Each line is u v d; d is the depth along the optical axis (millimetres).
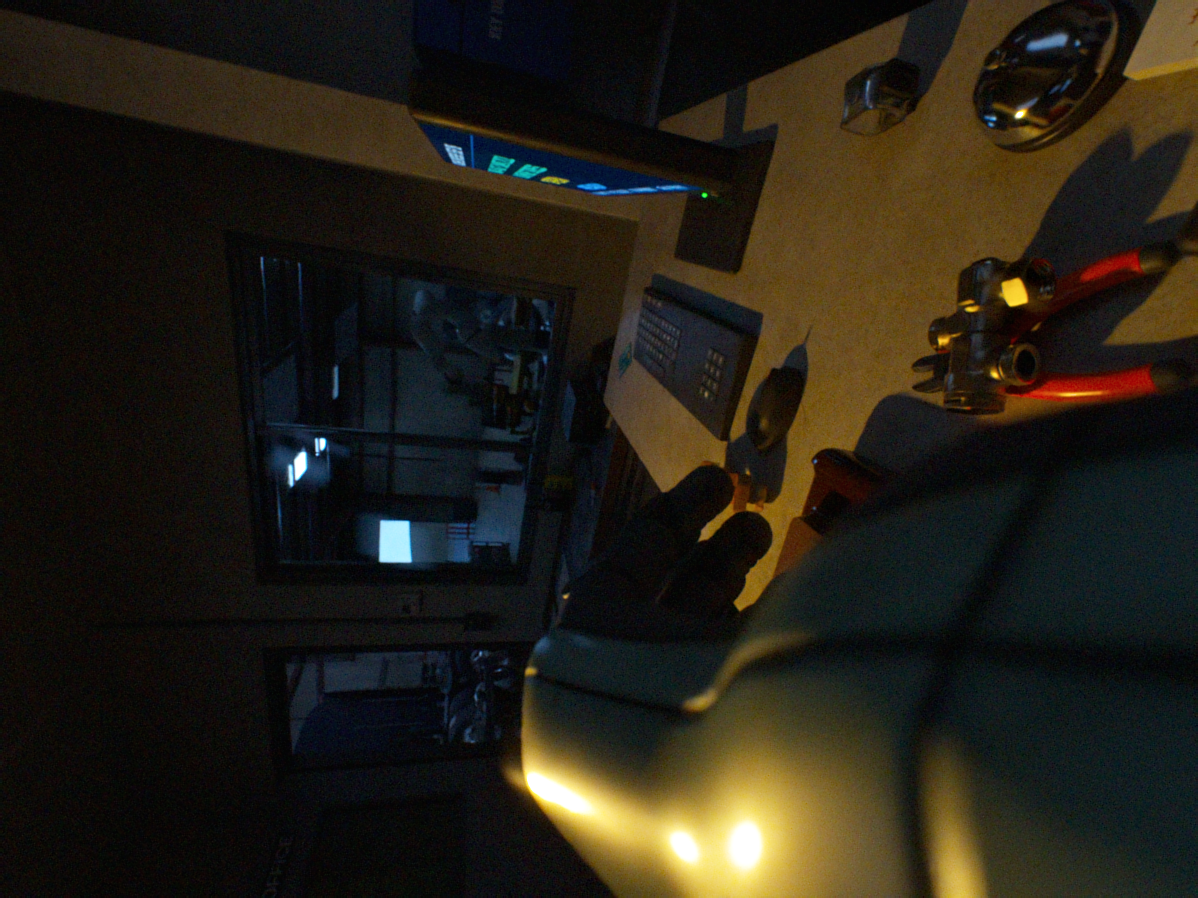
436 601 2356
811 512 472
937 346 362
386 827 2748
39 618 1757
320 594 2213
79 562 1924
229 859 2503
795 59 1720
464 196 1688
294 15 1417
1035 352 313
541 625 2550
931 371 415
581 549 1911
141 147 1468
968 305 336
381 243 1696
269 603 2179
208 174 1525
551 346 1995
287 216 1610
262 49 1433
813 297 563
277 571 2175
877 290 476
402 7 1457
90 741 2074
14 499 1616
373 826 2469
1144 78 296
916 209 441
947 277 408
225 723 2400
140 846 2487
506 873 2368
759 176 671
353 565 2259
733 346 680
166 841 2523
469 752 2913
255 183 1558
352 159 1024
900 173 461
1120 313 298
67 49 875
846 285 516
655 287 1039
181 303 1650
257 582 2137
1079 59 300
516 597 2443
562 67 1426
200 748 2432
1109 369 301
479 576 2378
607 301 1934
